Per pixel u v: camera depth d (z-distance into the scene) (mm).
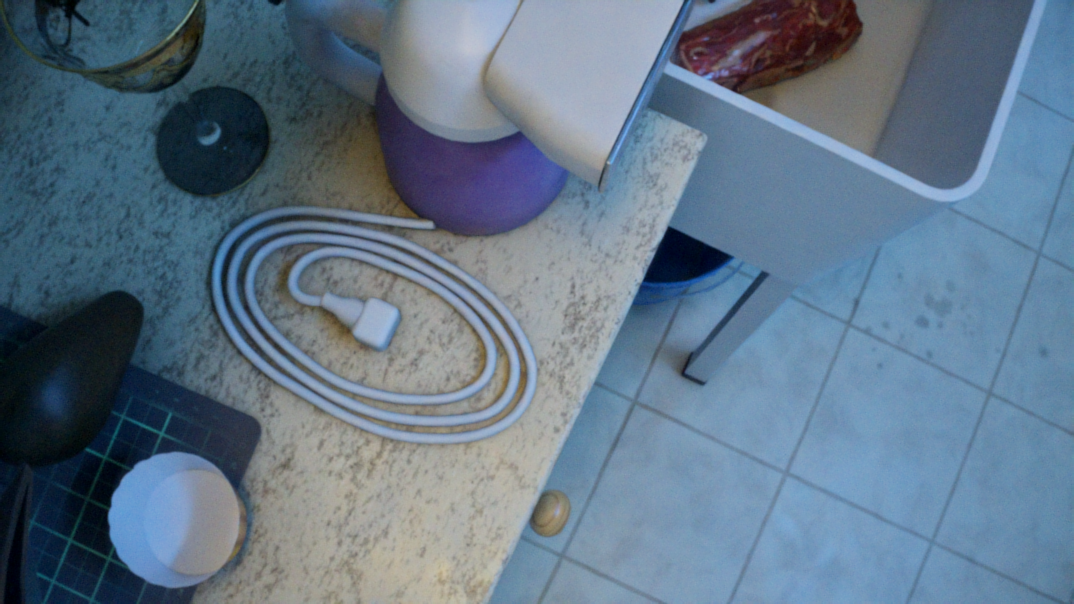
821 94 1052
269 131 666
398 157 588
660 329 1573
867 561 1513
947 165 782
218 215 657
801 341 1575
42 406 559
